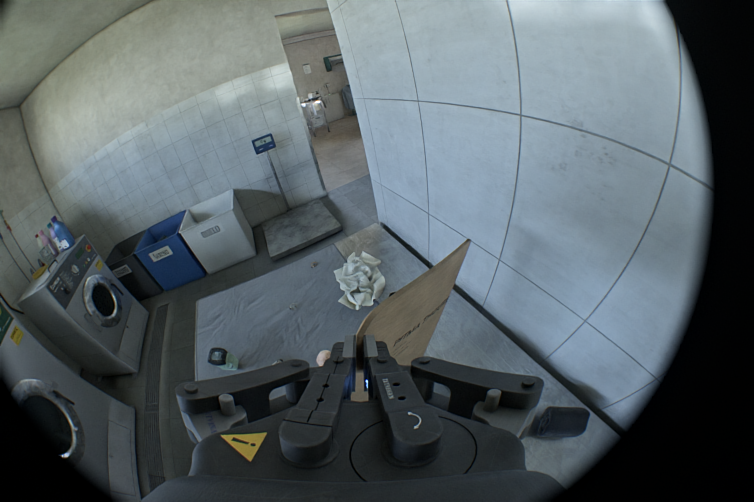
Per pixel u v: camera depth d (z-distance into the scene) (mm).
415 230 576
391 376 61
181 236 1823
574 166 158
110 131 1572
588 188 145
